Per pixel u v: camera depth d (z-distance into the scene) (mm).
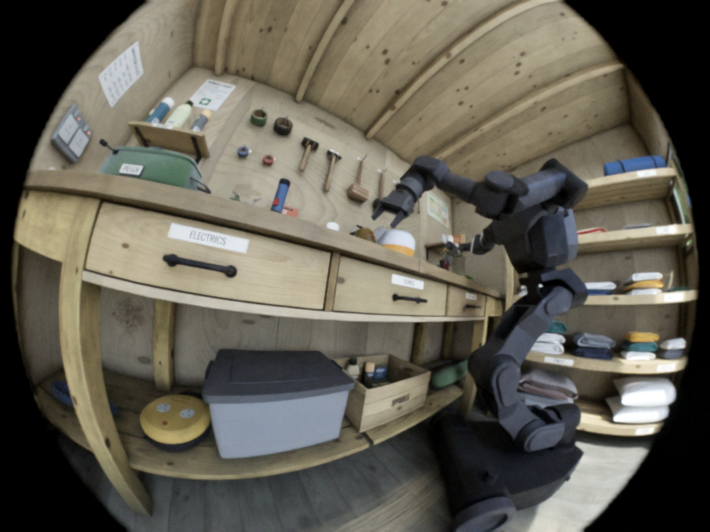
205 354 604
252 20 317
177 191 193
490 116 814
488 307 924
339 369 613
